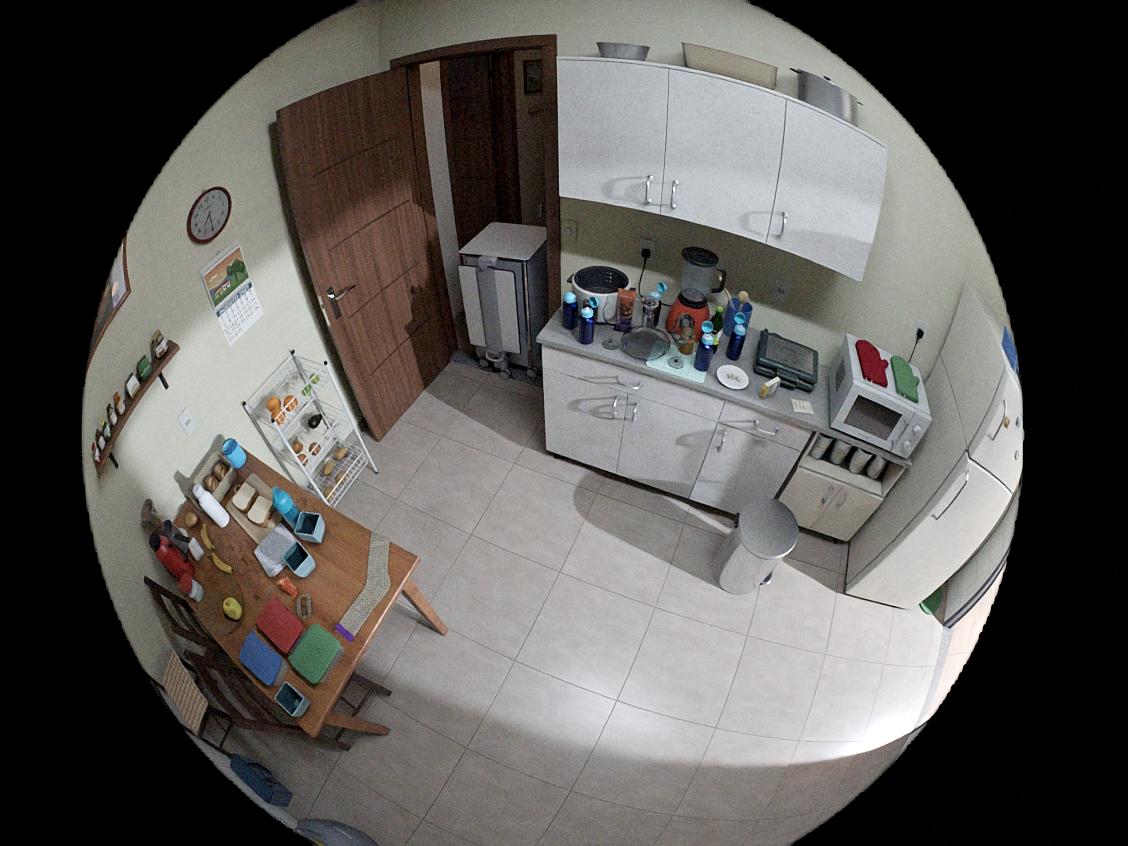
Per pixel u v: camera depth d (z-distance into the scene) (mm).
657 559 2152
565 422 2239
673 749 1524
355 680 1390
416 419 2774
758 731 1519
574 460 2553
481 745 1568
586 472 2499
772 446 1758
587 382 1978
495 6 1137
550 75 1412
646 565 2134
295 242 1723
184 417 1396
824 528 2031
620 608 1996
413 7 1148
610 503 2369
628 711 1667
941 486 1211
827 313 1701
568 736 1601
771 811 1166
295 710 916
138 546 1144
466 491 2431
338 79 1365
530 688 1754
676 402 1836
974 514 1093
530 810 1350
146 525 1213
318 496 2259
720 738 1529
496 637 1914
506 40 1304
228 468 1579
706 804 1297
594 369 1905
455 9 1170
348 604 1249
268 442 1941
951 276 1134
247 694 1083
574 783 1445
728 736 1530
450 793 1391
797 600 1938
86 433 692
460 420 2761
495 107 2858
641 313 1999
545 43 1278
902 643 1627
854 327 1666
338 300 1953
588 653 1858
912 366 1499
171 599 1176
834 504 1884
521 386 2938
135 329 977
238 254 1414
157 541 1040
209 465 1531
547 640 1904
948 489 1136
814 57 786
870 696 1477
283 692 963
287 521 1352
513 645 1889
